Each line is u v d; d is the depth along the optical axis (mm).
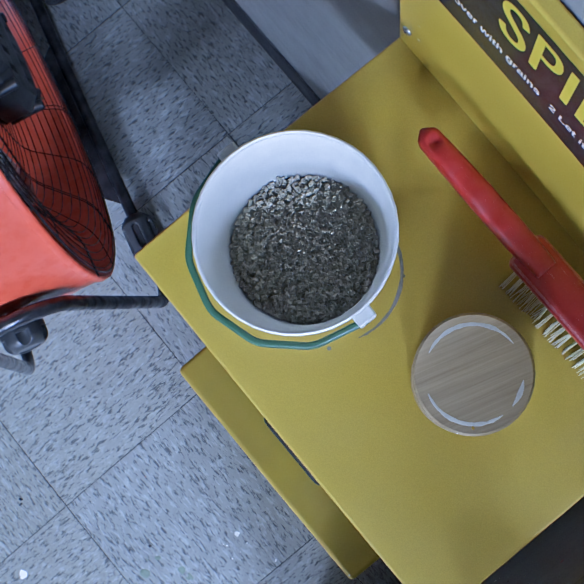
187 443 1695
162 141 1706
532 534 854
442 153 786
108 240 1448
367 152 861
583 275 859
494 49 675
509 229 789
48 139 1598
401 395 856
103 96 1708
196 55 1710
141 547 1691
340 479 855
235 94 1708
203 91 1708
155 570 1690
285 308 834
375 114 862
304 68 1521
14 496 1693
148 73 1709
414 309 858
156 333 1700
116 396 1696
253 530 1691
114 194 1670
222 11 1712
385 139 861
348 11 1021
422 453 855
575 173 722
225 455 1694
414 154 861
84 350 1698
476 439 856
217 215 792
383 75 863
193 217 754
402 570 853
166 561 1690
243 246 835
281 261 837
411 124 862
